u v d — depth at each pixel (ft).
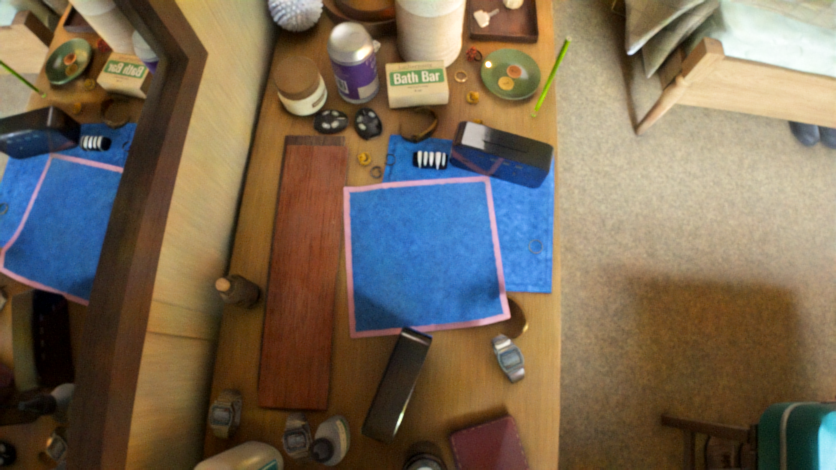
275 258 2.069
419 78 2.257
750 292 4.946
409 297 2.053
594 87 5.641
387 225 2.134
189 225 1.749
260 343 1.989
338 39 1.985
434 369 1.979
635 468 4.400
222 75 1.913
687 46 4.427
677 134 5.491
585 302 4.878
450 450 1.886
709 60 3.909
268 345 1.960
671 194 5.259
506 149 1.980
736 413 4.562
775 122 5.607
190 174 1.726
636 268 4.996
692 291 4.936
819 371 4.693
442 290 2.060
